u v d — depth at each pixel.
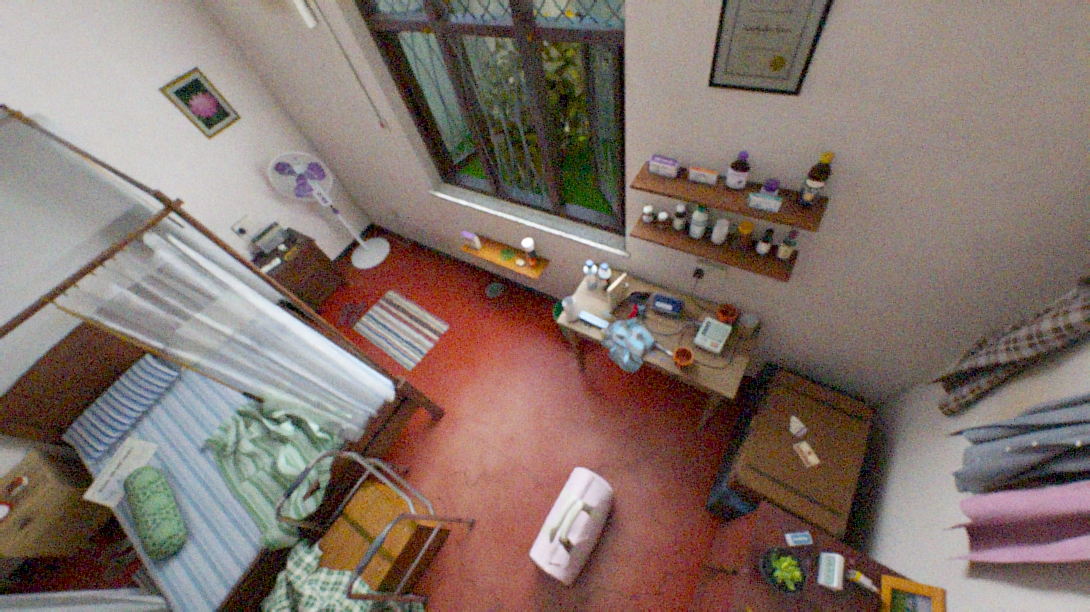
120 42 2.239
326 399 1.845
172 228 2.361
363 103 2.387
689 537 2.095
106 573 2.546
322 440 2.195
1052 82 0.851
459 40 1.759
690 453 2.323
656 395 2.555
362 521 2.026
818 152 1.216
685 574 2.011
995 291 1.255
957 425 1.377
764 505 1.330
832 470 1.648
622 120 1.639
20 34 1.960
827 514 1.569
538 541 2.063
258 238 3.110
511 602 2.086
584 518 2.036
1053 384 1.069
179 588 1.909
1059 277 1.129
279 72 2.646
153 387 2.554
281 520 1.802
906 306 1.470
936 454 1.423
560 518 1.838
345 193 3.718
